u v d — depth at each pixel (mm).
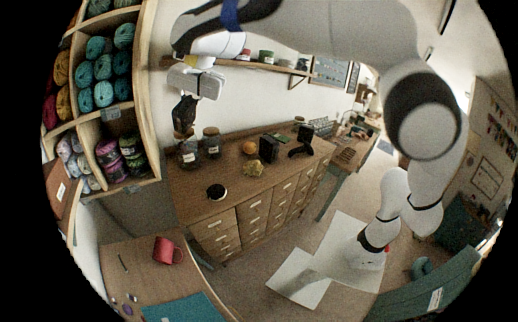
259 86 808
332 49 140
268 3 102
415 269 409
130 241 225
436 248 580
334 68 1288
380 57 116
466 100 942
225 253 564
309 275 587
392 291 342
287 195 721
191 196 402
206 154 626
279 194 645
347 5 87
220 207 398
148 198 527
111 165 225
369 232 325
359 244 344
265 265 842
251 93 792
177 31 151
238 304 465
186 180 460
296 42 150
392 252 844
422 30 582
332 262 354
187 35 153
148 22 201
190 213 343
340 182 1052
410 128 88
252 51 665
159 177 374
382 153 3176
